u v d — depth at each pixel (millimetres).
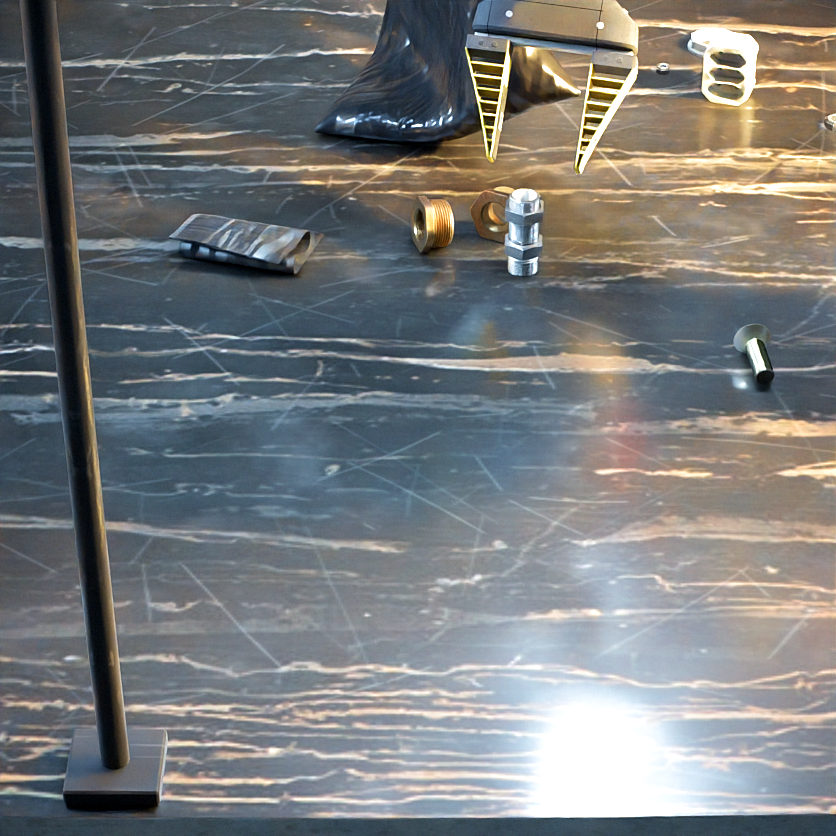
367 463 1678
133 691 1460
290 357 1801
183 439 1704
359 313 1859
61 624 1517
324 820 1364
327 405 1743
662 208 2013
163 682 1468
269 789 1384
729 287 1897
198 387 1764
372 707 1448
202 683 1467
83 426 1237
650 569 1571
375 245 1954
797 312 1863
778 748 1416
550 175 2065
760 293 1889
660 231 1977
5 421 1723
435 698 1456
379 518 1620
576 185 2049
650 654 1494
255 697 1456
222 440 1703
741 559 1581
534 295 1884
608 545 1594
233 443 1700
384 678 1473
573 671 1479
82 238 1964
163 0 2404
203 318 1851
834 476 1666
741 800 1376
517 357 1802
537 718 1440
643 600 1542
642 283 1901
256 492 1647
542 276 1910
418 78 2131
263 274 1912
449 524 1615
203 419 1727
